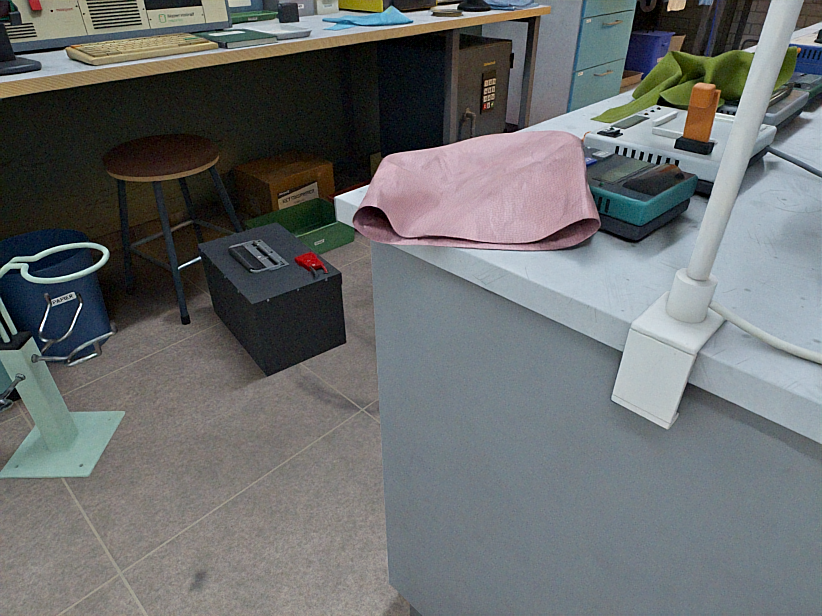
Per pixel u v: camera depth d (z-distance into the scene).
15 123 1.738
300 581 1.015
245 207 2.345
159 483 1.199
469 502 0.648
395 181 0.519
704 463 0.399
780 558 0.386
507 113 3.141
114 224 2.075
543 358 0.469
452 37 1.979
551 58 2.824
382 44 2.319
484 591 0.711
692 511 0.424
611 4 2.767
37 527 1.111
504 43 2.310
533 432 0.517
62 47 1.433
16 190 1.810
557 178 0.493
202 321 1.706
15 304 1.413
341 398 1.418
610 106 0.871
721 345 0.361
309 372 1.504
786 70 0.772
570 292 0.415
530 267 0.447
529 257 0.461
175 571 1.032
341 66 2.451
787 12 0.273
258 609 0.973
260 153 2.401
